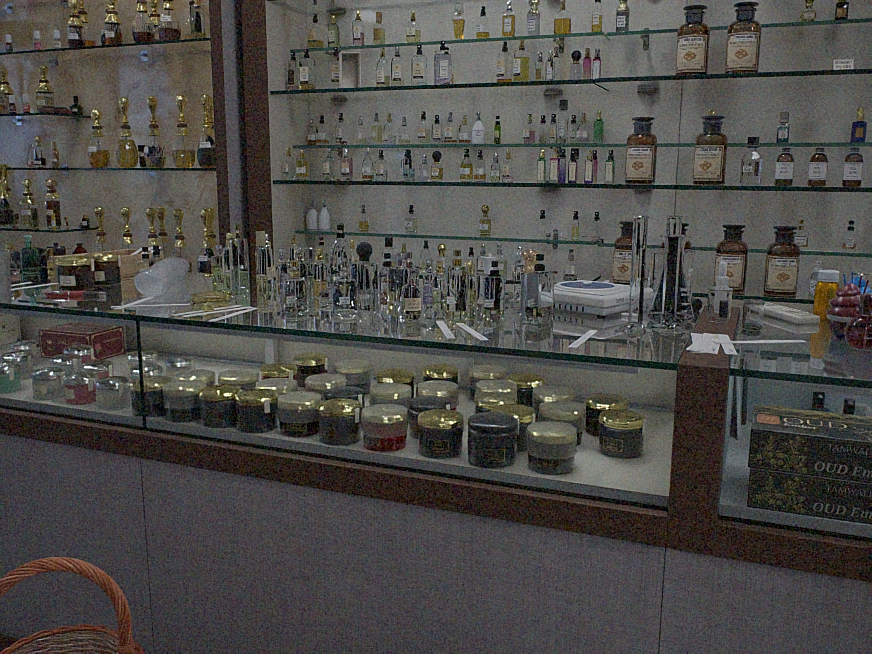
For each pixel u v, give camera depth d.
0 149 3.536
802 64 2.326
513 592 1.321
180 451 1.529
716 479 1.161
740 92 2.400
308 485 1.432
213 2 2.645
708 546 1.182
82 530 1.673
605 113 2.557
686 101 2.461
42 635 1.488
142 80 3.190
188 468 1.535
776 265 2.240
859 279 1.396
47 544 1.721
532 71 2.619
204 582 1.571
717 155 2.258
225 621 1.568
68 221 3.461
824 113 2.327
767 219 2.434
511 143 2.687
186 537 1.568
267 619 1.528
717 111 2.433
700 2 2.398
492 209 2.751
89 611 1.708
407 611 1.406
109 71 3.242
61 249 3.328
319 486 1.423
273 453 1.456
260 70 2.692
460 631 1.372
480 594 1.345
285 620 1.512
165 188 3.239
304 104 2.914
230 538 1.527
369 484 1.383
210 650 1.597
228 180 2.750
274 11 2.698
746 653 1.194
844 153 2.326
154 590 1.626
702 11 2.227
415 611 1.399
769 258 2.256
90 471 1.634
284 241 2.862
